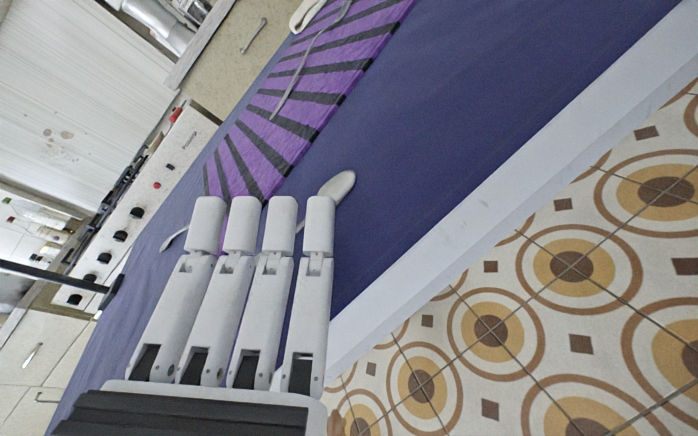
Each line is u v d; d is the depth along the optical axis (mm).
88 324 1031
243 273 121
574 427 525
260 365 96
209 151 620
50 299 987
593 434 506
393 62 199
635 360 513
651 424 468
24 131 1087
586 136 106
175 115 900
